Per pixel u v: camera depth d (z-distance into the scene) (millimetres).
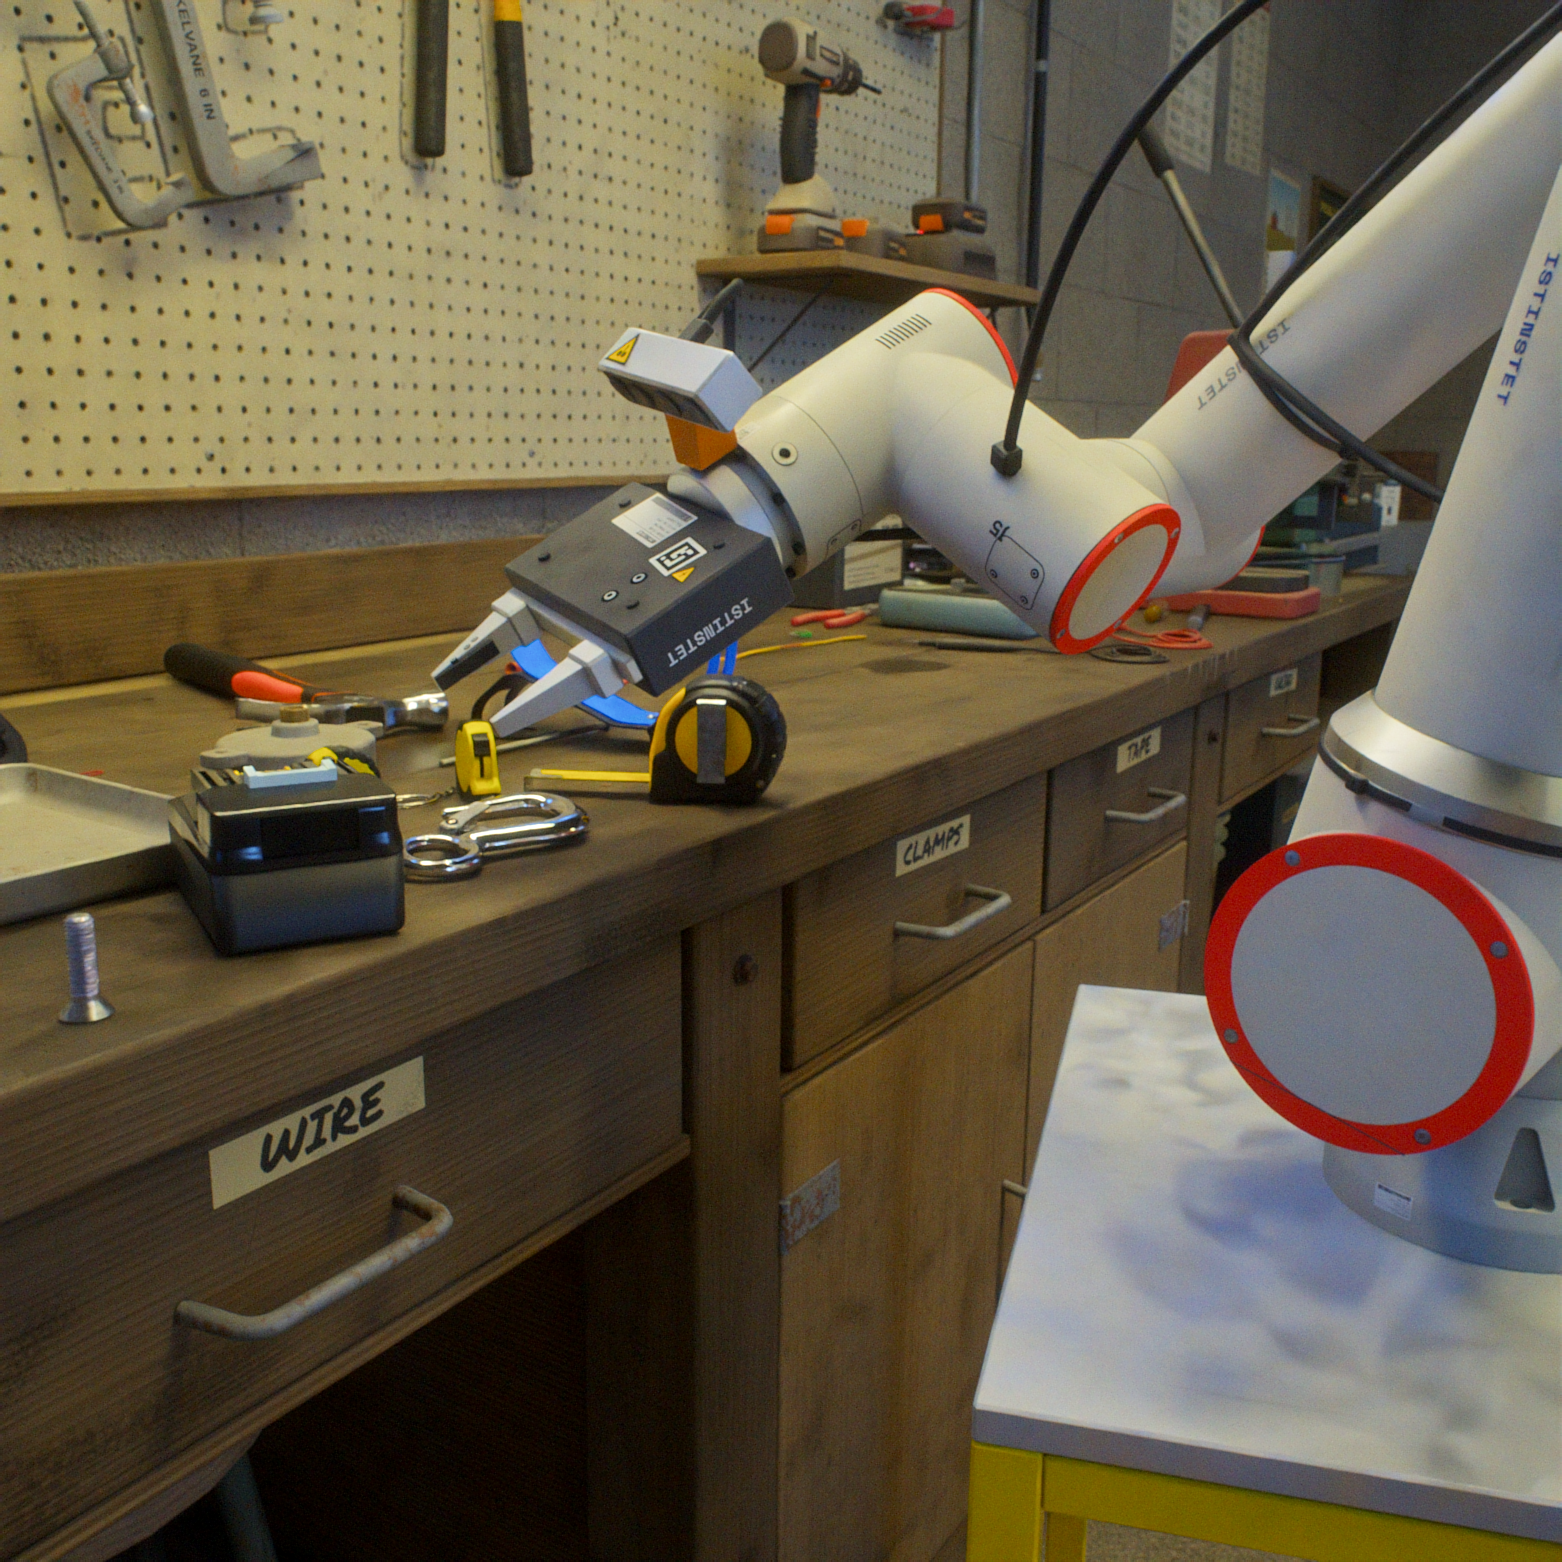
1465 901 520
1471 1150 669
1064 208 2782
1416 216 649
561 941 697
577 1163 780
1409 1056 541
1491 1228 662
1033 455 684
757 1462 977
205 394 1307
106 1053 509
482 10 1515
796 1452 1025
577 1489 1073
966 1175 1207
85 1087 501
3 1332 522
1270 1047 575
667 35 1755
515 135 1535
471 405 1570
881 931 1028
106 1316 556
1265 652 1616
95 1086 504
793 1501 1030
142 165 1232
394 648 1447
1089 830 1333
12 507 1175
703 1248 891
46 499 1196
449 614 1555
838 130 2078
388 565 1478
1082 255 2876
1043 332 628
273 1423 1255
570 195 1654
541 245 1626
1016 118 2577
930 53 2258
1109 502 667
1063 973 1330
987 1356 596
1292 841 588
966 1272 1232
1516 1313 629
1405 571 3657
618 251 1731
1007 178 2577
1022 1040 1270
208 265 1294
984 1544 577
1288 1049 570
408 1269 685
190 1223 582
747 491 695
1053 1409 564
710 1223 894
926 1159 1140
